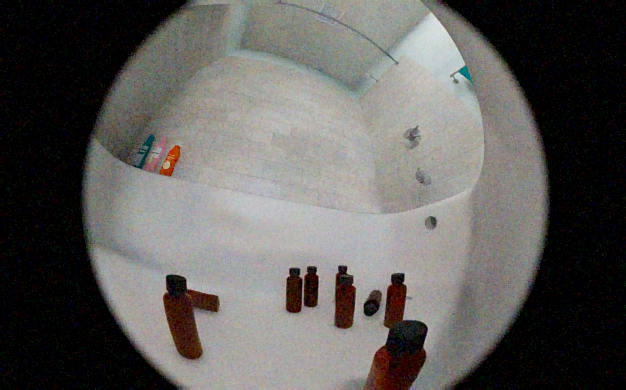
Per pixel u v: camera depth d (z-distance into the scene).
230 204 0.440
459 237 0.341
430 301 0.227
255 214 0.473
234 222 0.427
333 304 0.340
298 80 1.001
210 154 0.507
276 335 0.169
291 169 0.683
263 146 0.648
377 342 0.138
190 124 0.475
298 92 0.927
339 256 0.557
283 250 0.471
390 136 0.927
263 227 0.470
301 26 0.714
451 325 0.092
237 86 0.678
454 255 0.330
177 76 0.351
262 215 0.484
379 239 0.658
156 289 0.130
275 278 0.409
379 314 0.245
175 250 0.278
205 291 0.257
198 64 0.471
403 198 0.773
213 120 0.547
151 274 0.166
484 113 0.066
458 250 0.322
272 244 0.462
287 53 1.080
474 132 0.328
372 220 0.699
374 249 0.628
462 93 0.329
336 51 1.049
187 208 0.353
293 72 1.028
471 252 0.252
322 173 0.766
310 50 1.052
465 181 0.407
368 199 0.882
